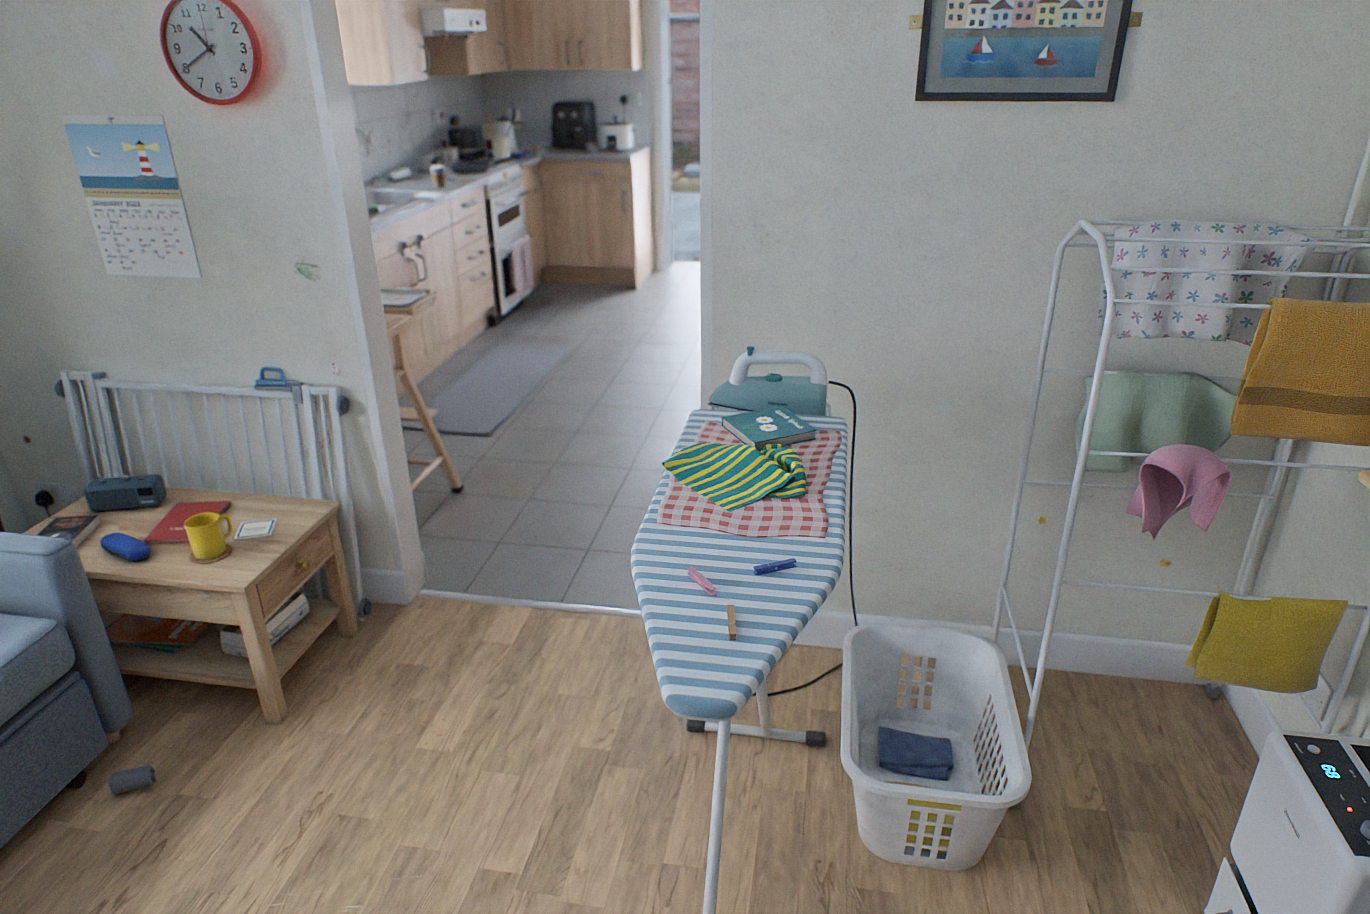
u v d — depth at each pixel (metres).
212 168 2.393
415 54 4.848
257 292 2.527
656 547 1.522
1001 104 2.002
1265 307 1.581
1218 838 2.042
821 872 1.970
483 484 3.665
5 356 2.774
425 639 2.737
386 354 2.649
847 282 2.228
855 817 2.106
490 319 5.590
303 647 2.520
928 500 2.439
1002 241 2.124
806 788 2.188
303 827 2.095
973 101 2.009
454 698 2.494
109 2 2.253
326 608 2.688
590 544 3.231
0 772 1.954
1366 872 1.359
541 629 2.777
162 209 2.463
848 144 2.092
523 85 6.473
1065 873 1.962
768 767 2.251
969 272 2.167
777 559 1.484
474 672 2.594
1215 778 2.204
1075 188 2.048
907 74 2.009
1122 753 2.283
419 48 4.887
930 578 2.539
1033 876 1.956
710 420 2.011
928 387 2.305
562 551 3.190
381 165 5.190
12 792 1.987
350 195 2.401
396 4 4.614
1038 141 2.020
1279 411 1.630
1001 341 2.223
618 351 5.158
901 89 2.024
